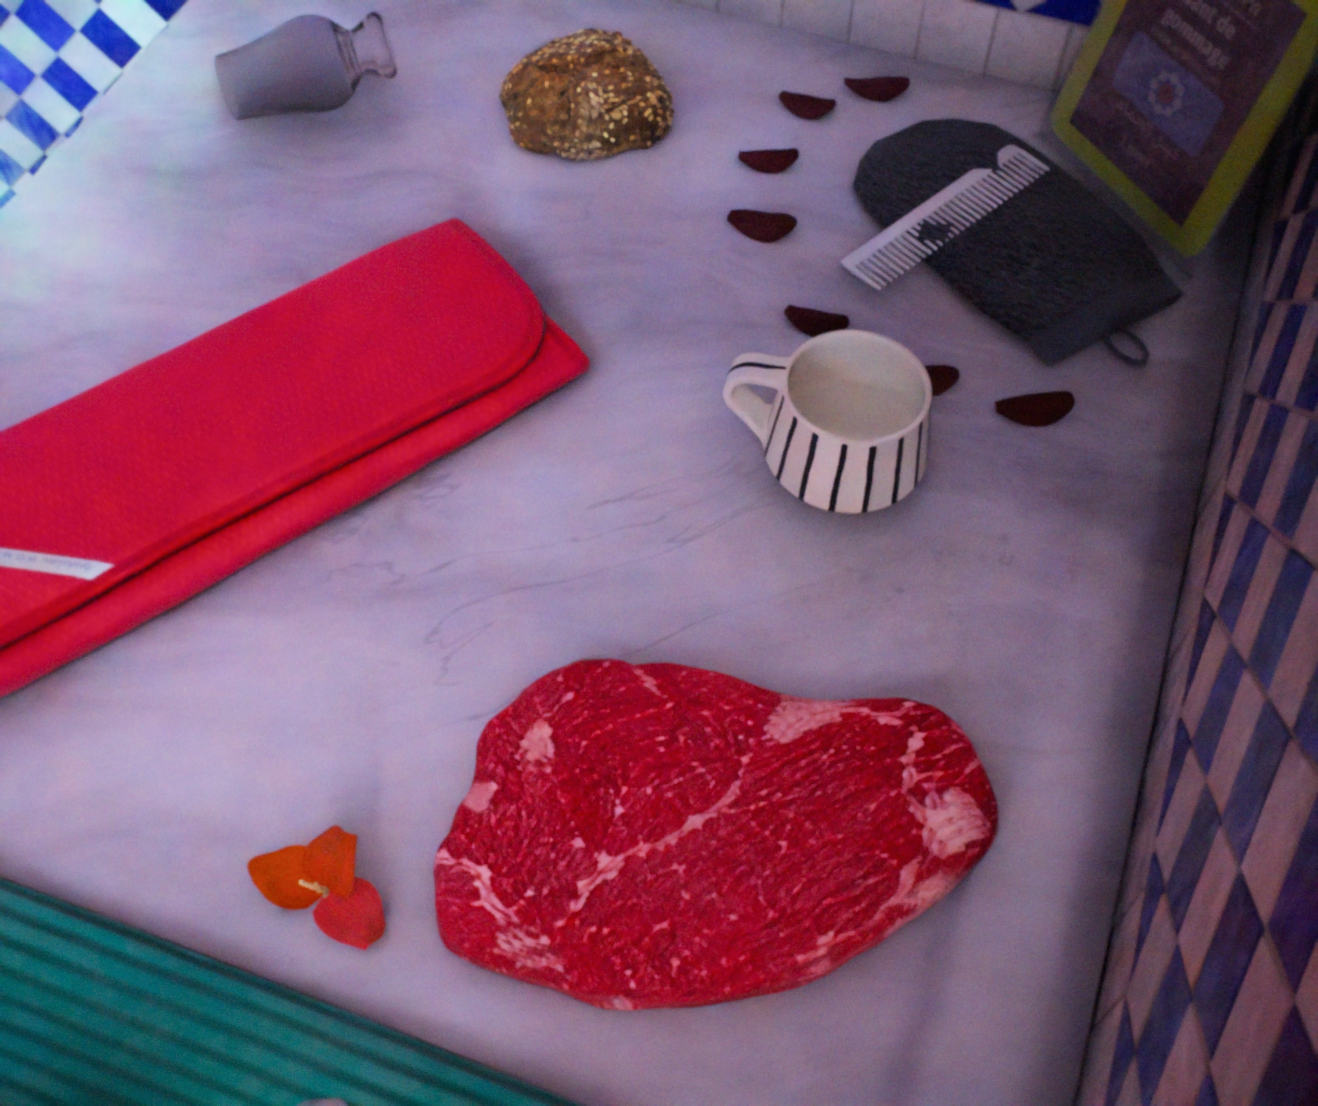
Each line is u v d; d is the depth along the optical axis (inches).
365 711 29.71
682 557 31.85
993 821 27.73
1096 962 26.86
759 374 31.04
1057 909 27.42
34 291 36.23
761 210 37.94
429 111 40.08
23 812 28.44
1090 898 27.54
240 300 36.09
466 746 29.27
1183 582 31.57
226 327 34.27
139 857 27.93
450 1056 25.42
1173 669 29.52
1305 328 27.03
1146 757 29.42
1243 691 22.71
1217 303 36.15
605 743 28.55
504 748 28.50
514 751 28.46
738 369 31.28
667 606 31.14
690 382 34.65
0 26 54.78
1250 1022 17.14
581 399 34.34
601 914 26.61
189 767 28.99
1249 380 31.25
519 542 32.06
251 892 27.55
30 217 37.70
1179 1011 20.60
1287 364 27.73
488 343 33.62
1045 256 36.49
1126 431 33.86
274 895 27.13
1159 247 37.23
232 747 29.24
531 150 38.98
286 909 27.37
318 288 34.93
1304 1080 14.85
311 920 27.25
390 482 32.43
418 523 32.33
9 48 55.57
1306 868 16.89
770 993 26.27
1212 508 30.97
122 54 53.55
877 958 26.88
